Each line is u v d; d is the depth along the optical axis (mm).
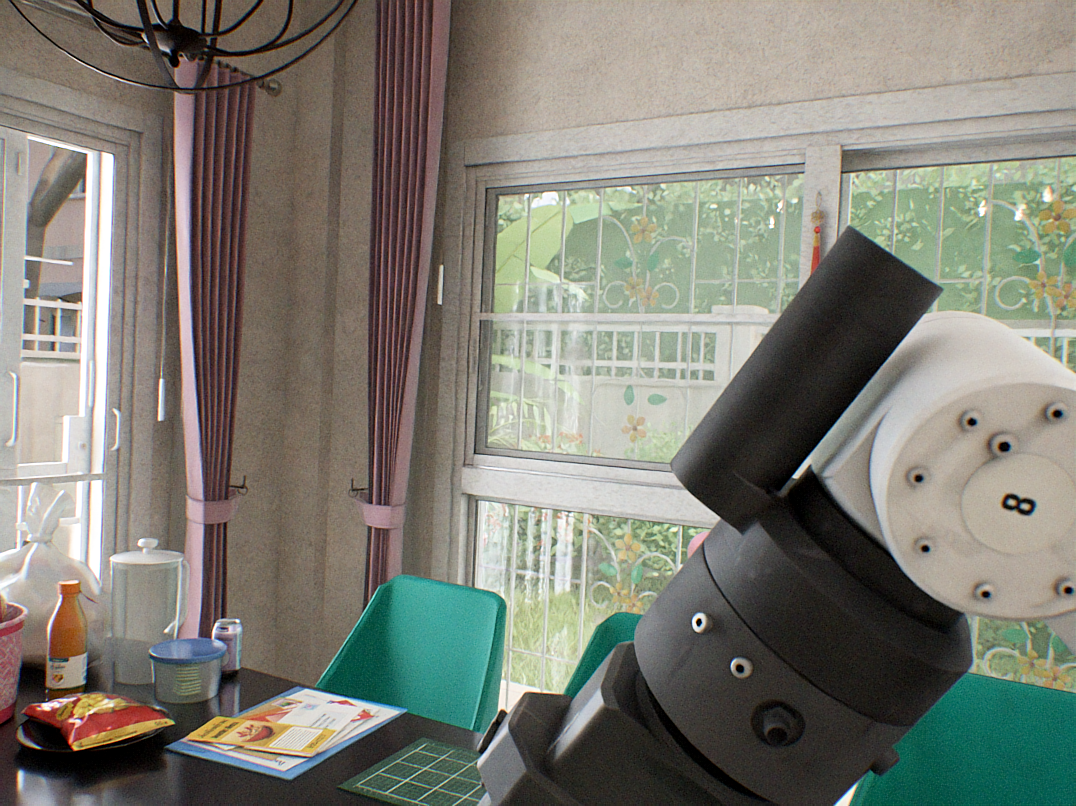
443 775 1390
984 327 295
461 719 2103
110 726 1402
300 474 3345
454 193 3062
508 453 3032
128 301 2822
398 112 2905
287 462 3378
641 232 2757
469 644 2127
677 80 2679
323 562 3353
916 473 234
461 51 3062
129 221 2811
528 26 2932
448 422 3074
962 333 286
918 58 2351
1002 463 231
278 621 3401
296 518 3355
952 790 1637
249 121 2876
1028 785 1578
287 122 3322
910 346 297
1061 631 312
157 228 2876
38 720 1469
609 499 2784
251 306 3226
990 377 229
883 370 299
